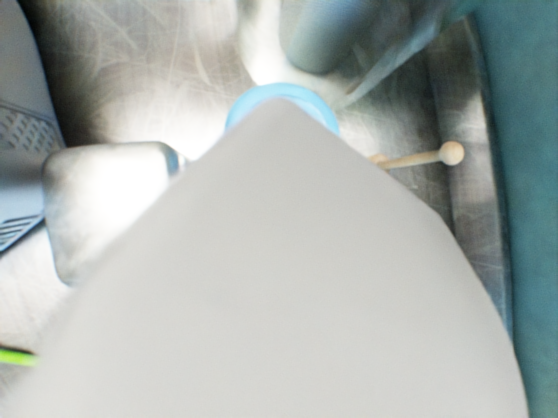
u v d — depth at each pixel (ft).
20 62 0.265
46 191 0.254
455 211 0.857
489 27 0.613
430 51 0.765
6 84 0.230
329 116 0.352
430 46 0.759
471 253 0.832
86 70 0.432
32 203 0.287
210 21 0.539
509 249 0.749
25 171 0.245
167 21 0.498
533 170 0.621
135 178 0.308
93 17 0.417
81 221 0.279
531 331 0.725
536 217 0.643
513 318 0.785
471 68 0.649
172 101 0.524
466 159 0.756
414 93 0.787
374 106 0.732
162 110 0.517
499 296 0.755
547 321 0.666
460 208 0.832
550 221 0.608
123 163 0.300
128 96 0.483
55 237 0.263
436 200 0.847
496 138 0.677
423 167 0.817
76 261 0.277
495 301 0.775
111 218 0.297
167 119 0.523
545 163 0.586
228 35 0.560
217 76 0.559
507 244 0.724
